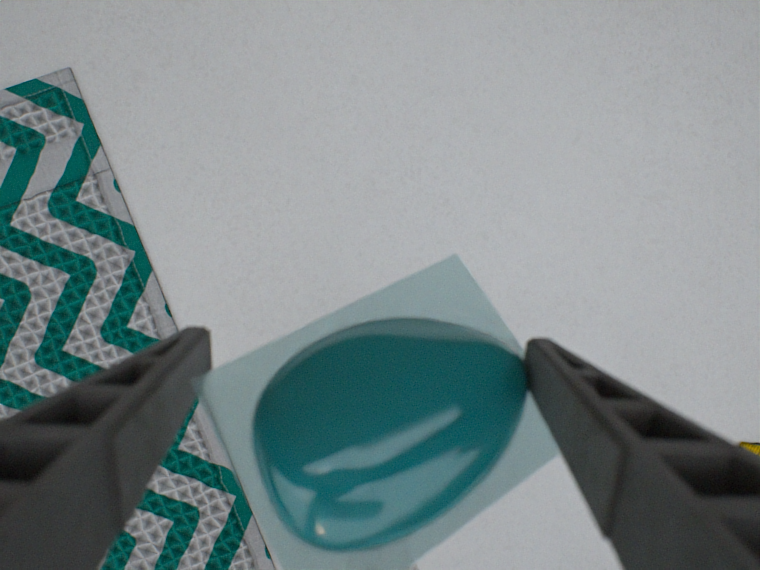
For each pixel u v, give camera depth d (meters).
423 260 0.327
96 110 0.311
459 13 0.328
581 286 0.336
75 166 0.308
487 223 0.330
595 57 0.335
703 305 0.342
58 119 0.307
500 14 0.330
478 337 0.109
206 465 0.316
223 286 0.318
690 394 0.342
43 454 0.068
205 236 0.317
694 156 0.341
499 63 0.330
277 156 0.320
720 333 0.343
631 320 0.339
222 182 0.317
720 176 0.342
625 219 0.338
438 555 0.330
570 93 0.334
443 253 0.328
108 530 0.071
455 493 0.097
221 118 0.317
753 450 0.343
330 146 0.322
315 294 0.322
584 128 0.335
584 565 0.338
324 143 0.322
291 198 0.321
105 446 0.069
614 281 0.337
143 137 0.313
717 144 0.342
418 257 0.327
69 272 0.308
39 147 0.306
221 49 0.316
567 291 0.335
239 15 0.317
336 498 0.089
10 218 0.305
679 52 0.339
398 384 0.096
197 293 0.317
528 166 0.332
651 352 0.340
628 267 0.338
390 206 0.325
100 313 0.310
